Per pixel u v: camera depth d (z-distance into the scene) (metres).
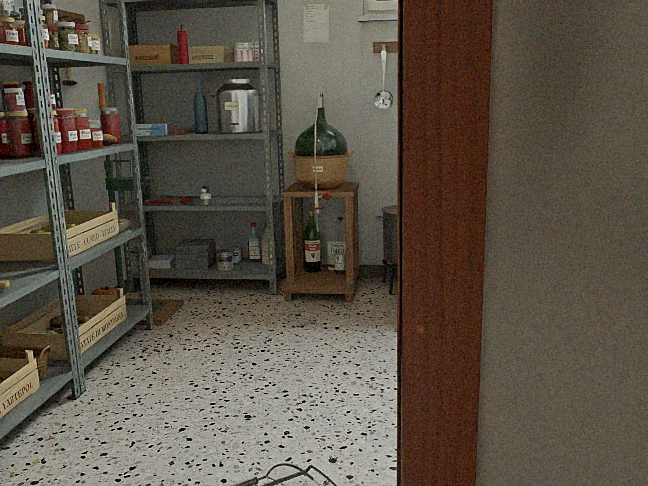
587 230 0.505
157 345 2.958
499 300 0.528
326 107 3.774
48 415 2.315
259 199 3.769
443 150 0.491
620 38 0.469
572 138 0.490
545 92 0.485
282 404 2.358
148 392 2.482
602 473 0.552
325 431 2.160
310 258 3.803
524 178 0.502
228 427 2.202
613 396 0.535
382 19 3.577
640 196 0.493
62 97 3.063
